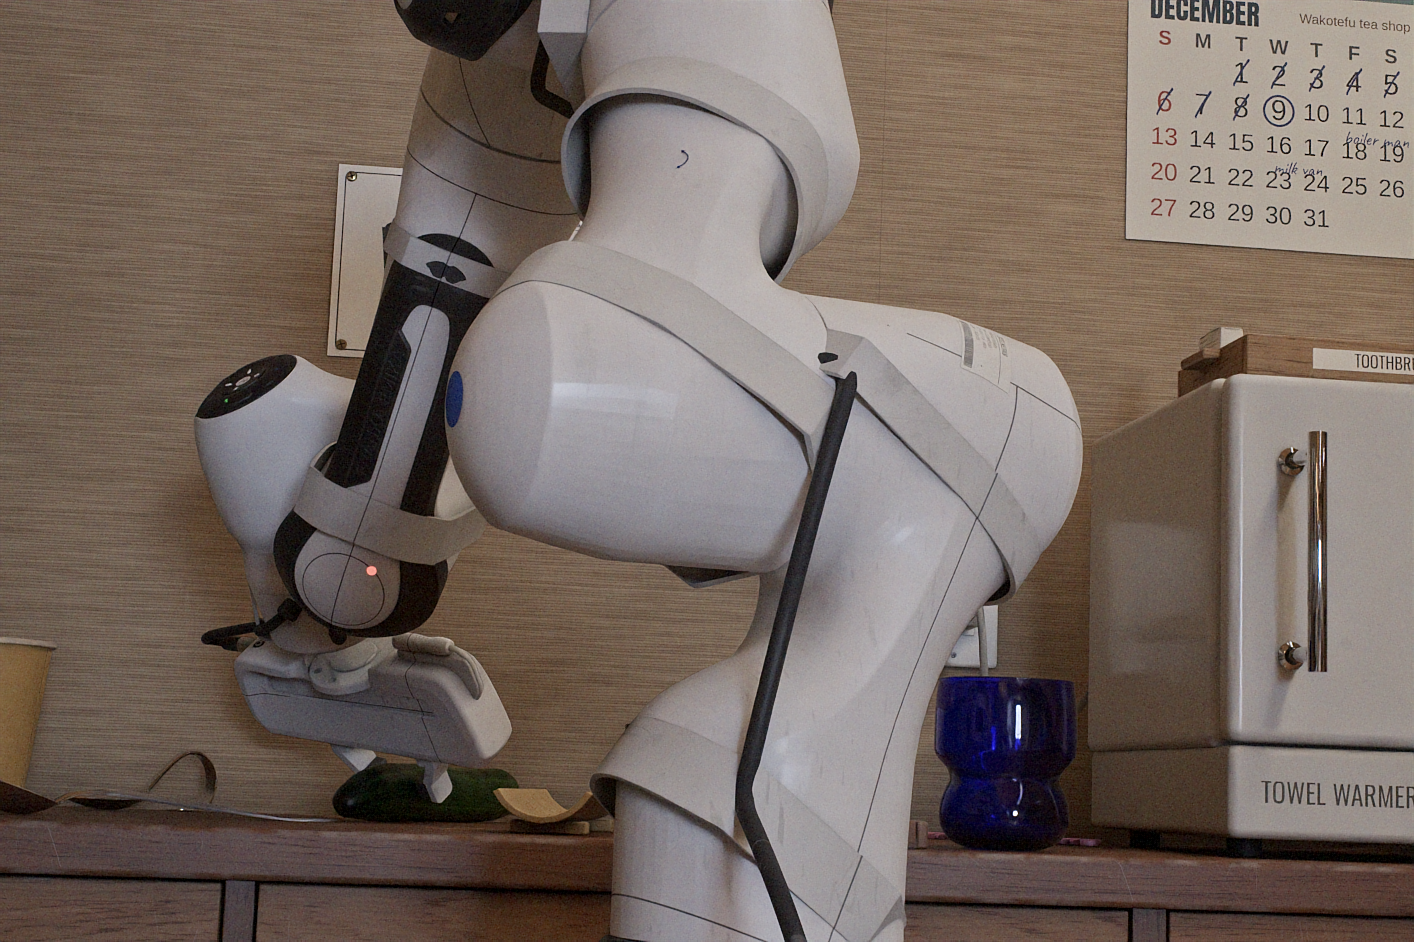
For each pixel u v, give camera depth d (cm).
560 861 120.5
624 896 80.5
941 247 175.2
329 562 124.0
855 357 80.2
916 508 81.6
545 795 141.4
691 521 79.8
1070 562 173.1
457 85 115.4
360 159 169.9
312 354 167.5
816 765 78.5
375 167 169.9
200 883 119.1
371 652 143.9
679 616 168.5
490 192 117.2
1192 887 125.0
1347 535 136.0
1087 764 171.2
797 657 81.0
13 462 163.5
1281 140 180.1
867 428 80.8
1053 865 124.1
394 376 119.4
